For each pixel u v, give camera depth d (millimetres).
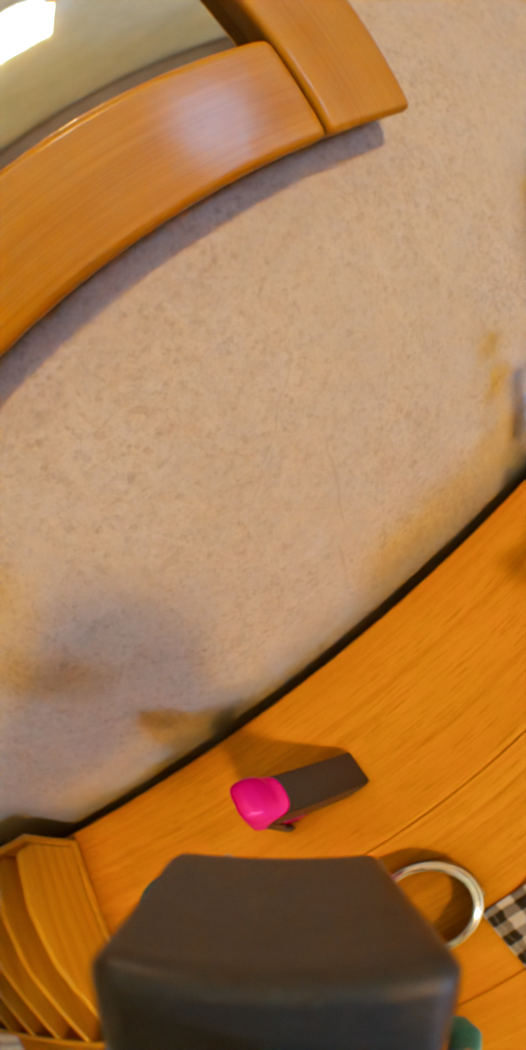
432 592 324
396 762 259
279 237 159
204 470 210
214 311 168
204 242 148
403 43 107
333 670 327
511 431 324
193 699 315
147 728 310
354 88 105
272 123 107
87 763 303
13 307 109
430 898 186
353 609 348
